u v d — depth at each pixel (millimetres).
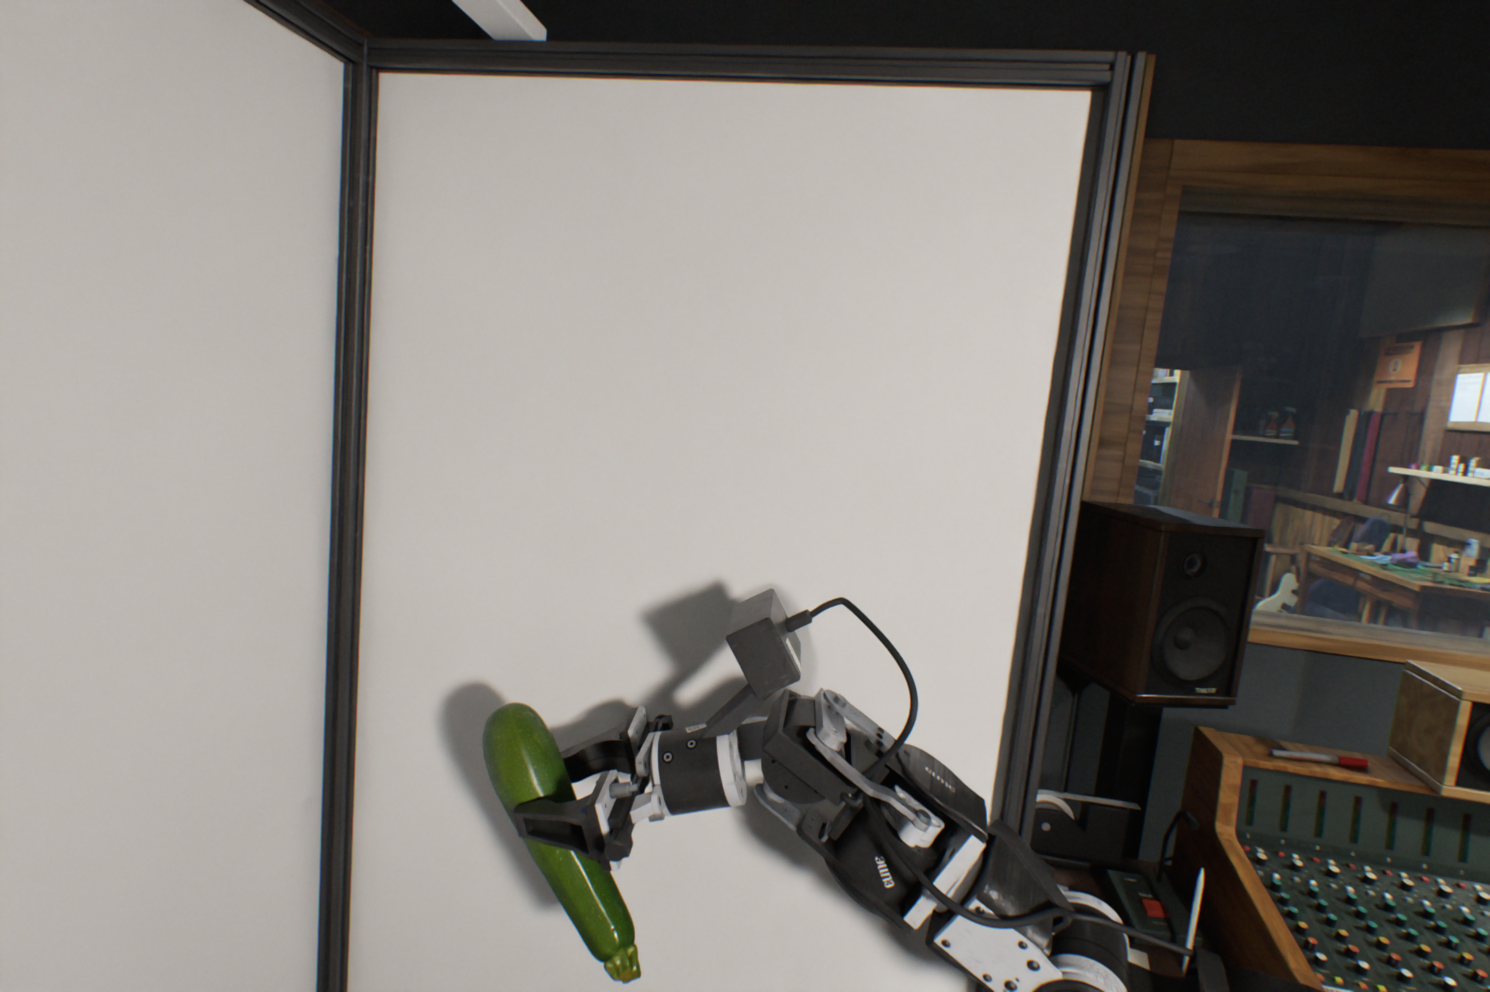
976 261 604
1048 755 1878
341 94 663
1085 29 1702
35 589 462
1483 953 1126
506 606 707
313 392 670
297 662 688
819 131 615
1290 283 7012
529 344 677
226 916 640
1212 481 6559
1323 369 6660
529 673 710
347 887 762
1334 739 1760
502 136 662
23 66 425
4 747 455
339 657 721
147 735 548
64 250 457
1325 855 1298
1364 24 1609
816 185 620
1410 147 1616
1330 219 6216
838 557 647
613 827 514
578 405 675
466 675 722
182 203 528
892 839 506
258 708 649
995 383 611
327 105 649
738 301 641
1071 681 1851
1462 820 1266
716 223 637
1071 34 1708
